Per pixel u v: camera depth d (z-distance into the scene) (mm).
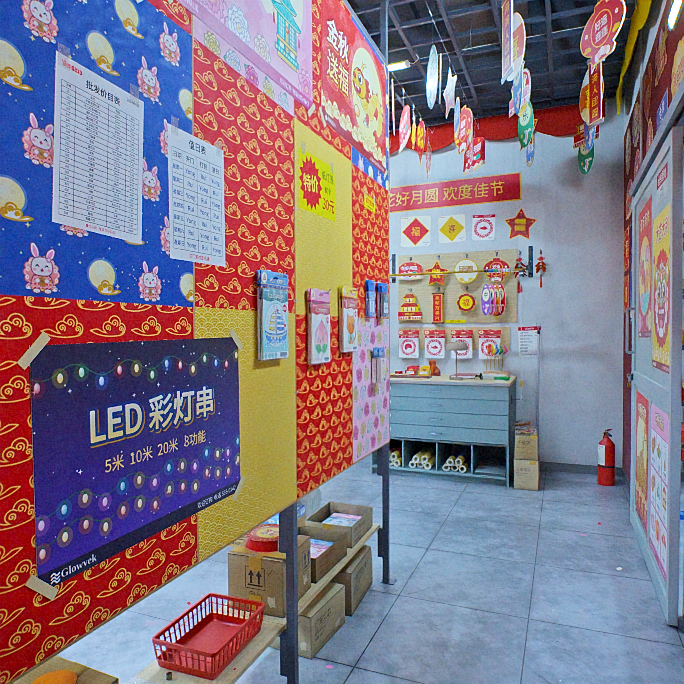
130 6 1071
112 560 1035
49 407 905
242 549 1918
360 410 2310
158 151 1150
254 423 1515
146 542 1120
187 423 1241
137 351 1094
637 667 2011
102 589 1012
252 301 1503
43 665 1183
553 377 4849
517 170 4925
